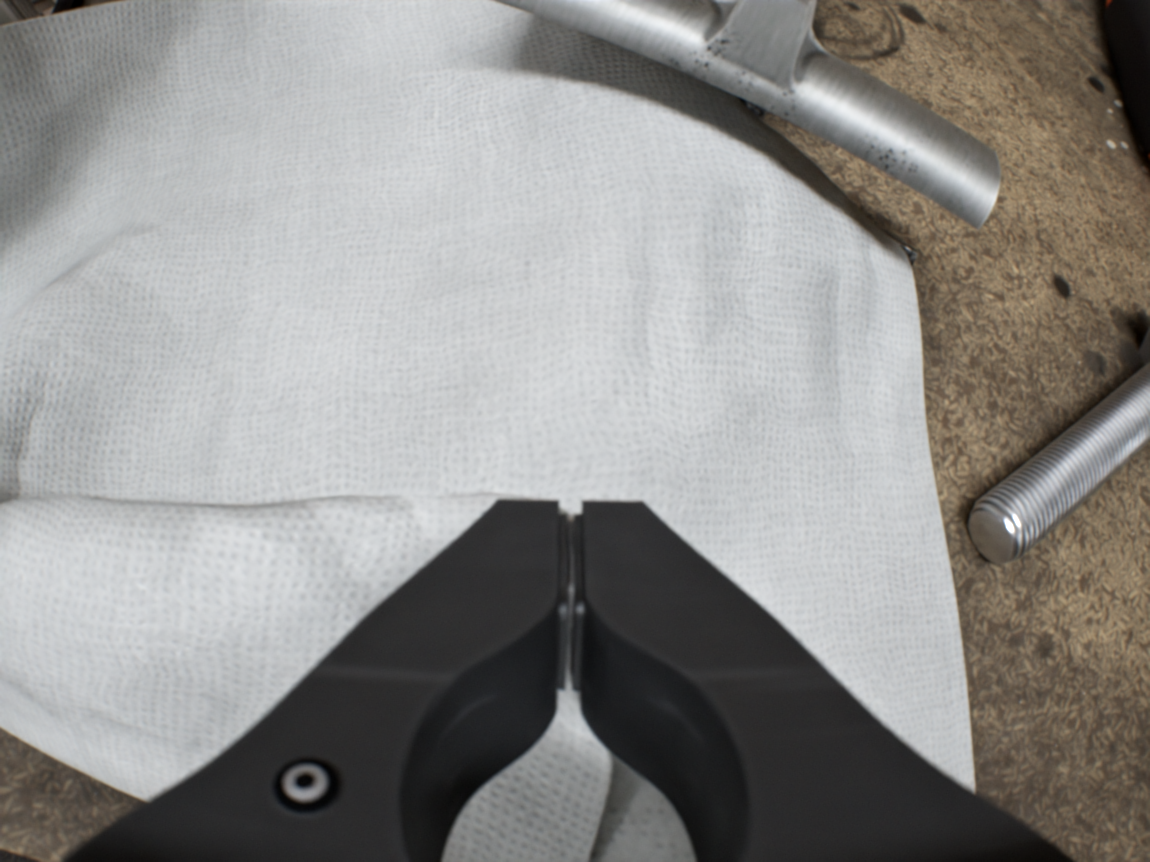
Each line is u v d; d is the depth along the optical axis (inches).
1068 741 5.50
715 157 5.67
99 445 4.96
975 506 5.83
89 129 5.42
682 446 5.16
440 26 6.39
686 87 5.81
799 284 5.77
